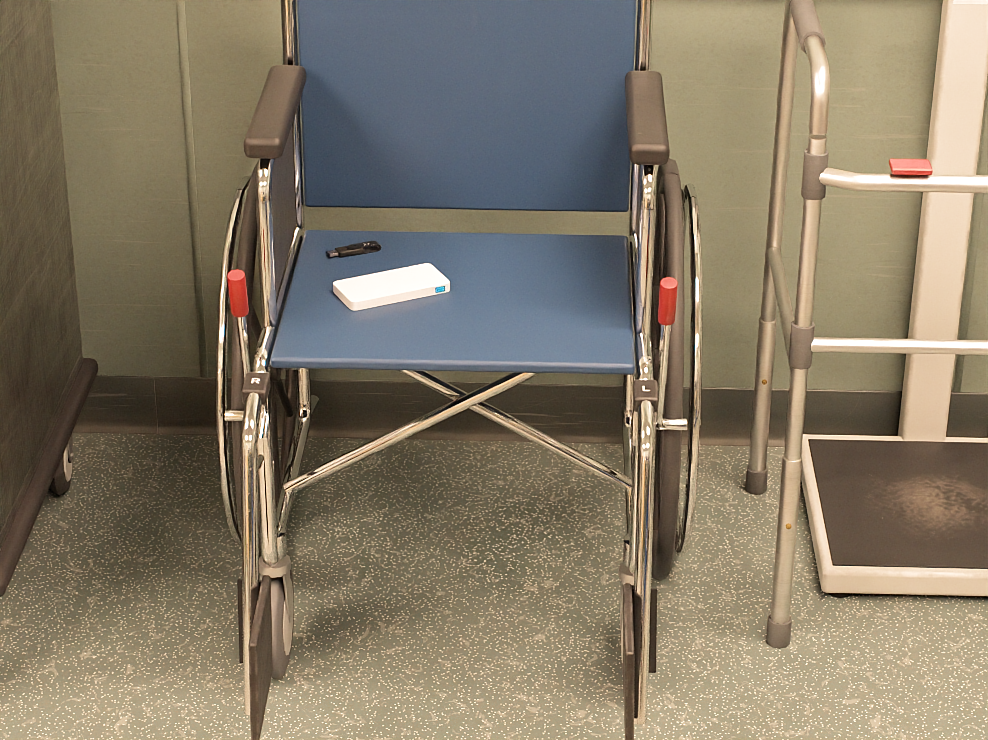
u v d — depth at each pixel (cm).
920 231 333.2
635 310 284.5
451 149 301.0
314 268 294.5
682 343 284.1
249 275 287.4
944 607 313.9
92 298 348.3
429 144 300.8
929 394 342.9
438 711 291.2
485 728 288.0
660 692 295.3
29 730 287.1
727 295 344.3
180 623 309.4
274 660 289.3
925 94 327.8
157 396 355.8
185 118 333.3
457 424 356.4
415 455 352.4
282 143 270.4
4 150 289.6
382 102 298.2
